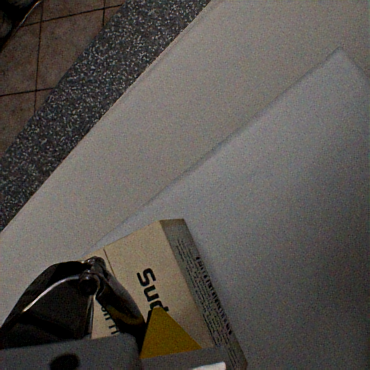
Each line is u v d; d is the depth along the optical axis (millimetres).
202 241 363
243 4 366
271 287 340
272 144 348
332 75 335
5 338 125
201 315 290
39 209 424
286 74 349
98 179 403
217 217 360
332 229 327
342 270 322
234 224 355
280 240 340
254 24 361
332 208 328
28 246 425
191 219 368
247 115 358
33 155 440
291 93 346
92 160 406
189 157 373
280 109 348
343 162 328
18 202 443
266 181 348
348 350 314
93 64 423
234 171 358
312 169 336
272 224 344
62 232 412
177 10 396
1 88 1584
